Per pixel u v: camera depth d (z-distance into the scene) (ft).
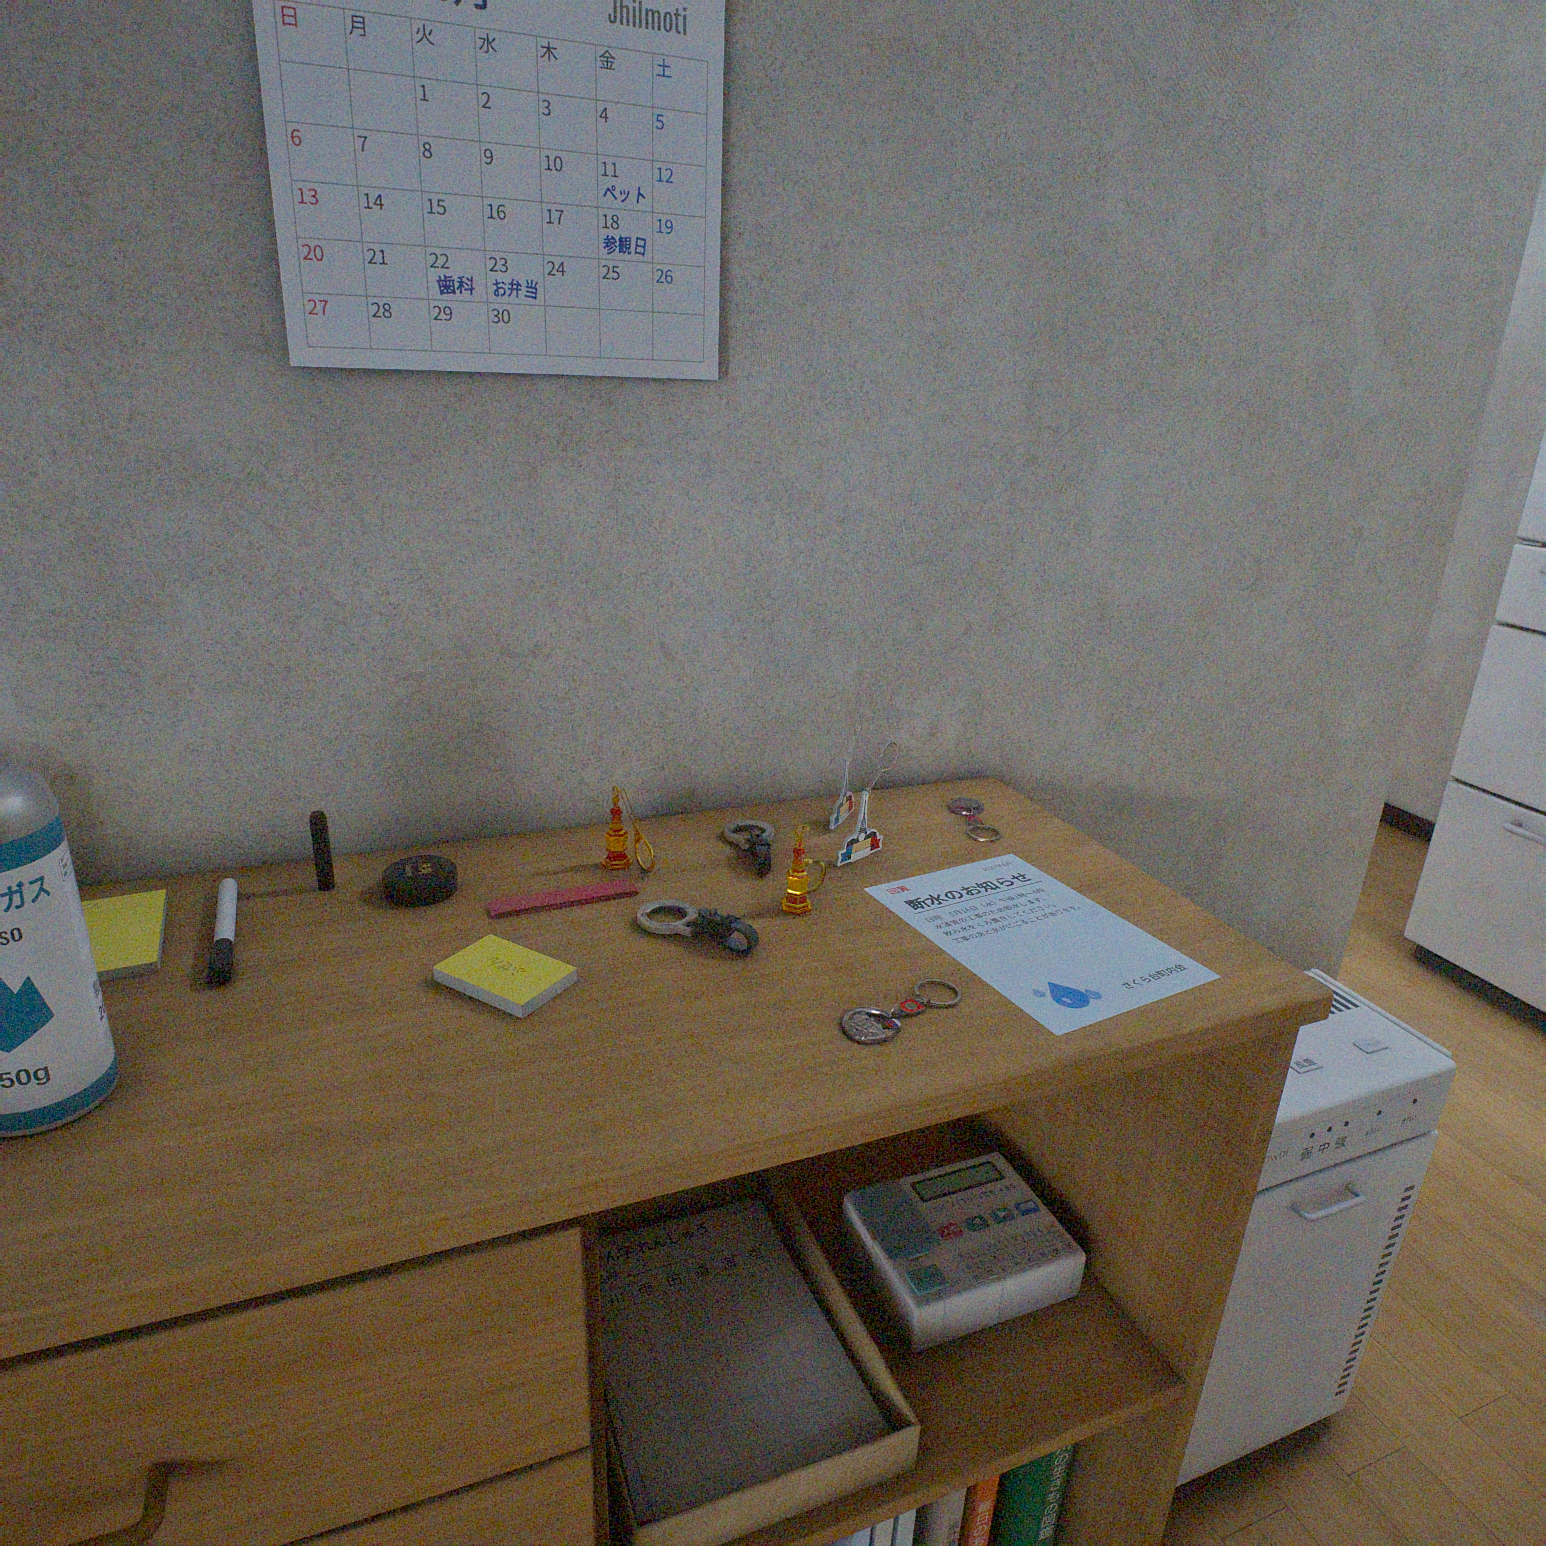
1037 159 2.929
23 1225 1.583
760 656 3.137
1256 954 2.515
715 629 3.051
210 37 2.151
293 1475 1.713
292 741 2.707
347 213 2.323
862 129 2.720
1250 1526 4.104
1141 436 3.385
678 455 2.834
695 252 2.635
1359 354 3.615
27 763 2.488
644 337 2.660
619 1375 2.805
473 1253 1.705
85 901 2.485
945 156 2.828
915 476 3.126
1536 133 3.581
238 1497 1.686
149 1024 2.082
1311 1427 4.519
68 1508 1.571
